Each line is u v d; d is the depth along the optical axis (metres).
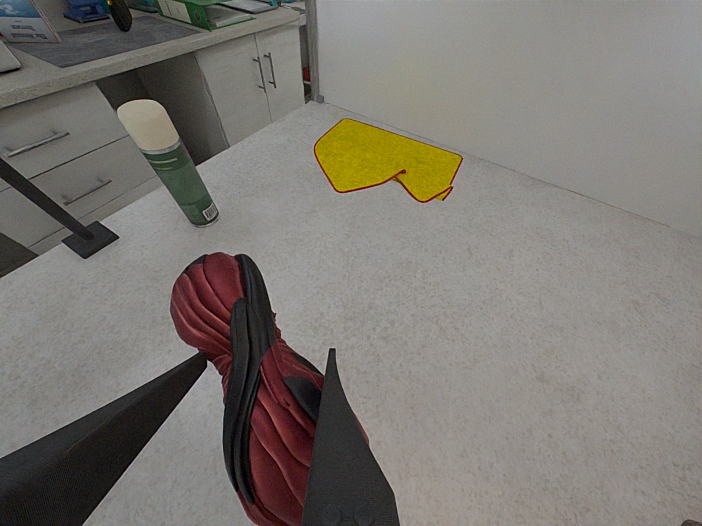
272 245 0.462
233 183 0.554
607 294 0.448
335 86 0.754
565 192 0.615
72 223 0.398
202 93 1.171
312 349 0.359
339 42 0.664
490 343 0.382
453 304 0.416
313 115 0.755
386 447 0.299
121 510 0.255
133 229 0.463
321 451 0.069
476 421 0.321
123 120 0.313
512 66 0.521
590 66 0.466
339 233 0.490
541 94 0.527
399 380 0.343
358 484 0.059
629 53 0.433
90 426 0.080
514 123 0.586
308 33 0.671
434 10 0.525
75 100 0.790
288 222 0.498
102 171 0.927
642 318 0.425
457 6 0.503
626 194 0.568
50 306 0.370
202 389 0.322
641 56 0.428
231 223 0.487
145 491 0.264
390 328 0.385
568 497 0.284
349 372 0.345
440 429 0.314
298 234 0.482
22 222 0.807
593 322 0.414
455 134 0.670
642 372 0.372
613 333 0.405
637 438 0.322
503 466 0.296
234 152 0.621
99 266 0.414
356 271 0.441
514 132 0.598
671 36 0.400
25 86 0.687
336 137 0.687
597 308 0.430
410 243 0.487
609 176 0.562
